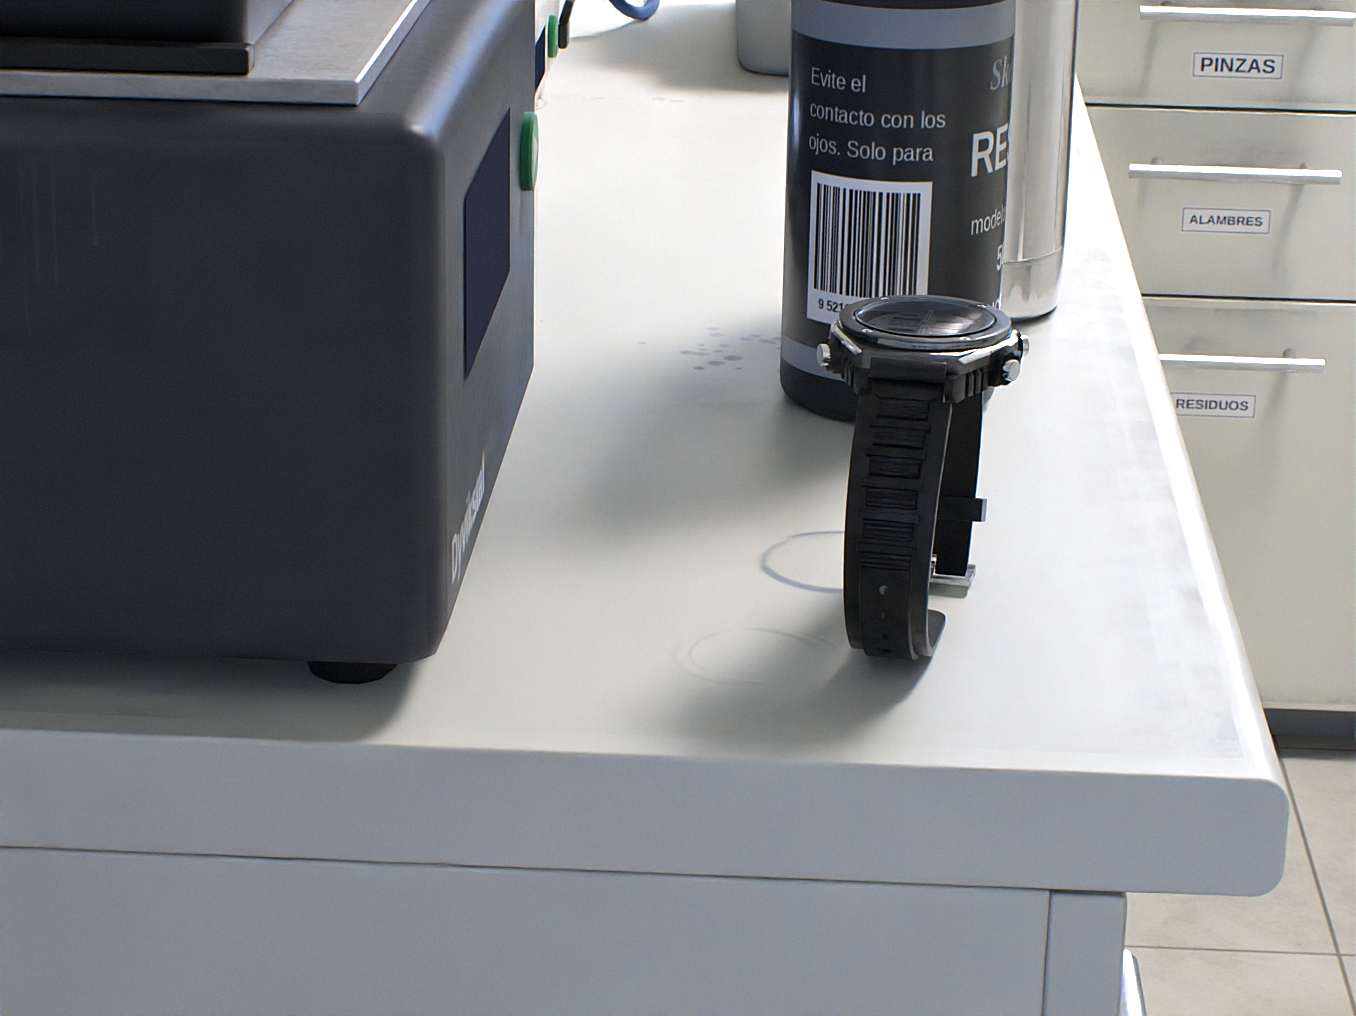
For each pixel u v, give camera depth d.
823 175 0.953
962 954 0.752
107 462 0.744
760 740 0.750
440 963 0.760
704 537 0.878
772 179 1.264
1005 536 0.883
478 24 0.832
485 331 0.819
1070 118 1.071
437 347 0.738
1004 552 0.872
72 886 0.758
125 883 0.757
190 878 0.756
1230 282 2.713
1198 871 0.743
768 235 1.183
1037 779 0.737
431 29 0.815
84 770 0.749
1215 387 2.744
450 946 0.758
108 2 0.736
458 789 0.746
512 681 0.780
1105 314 1.093
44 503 0.748
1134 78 2.660
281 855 0.754
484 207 0.806
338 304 0.729
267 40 0.768
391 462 0.741
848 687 0.781
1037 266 1.073
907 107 0.937
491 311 0.831
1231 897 2.602
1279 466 2.764
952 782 0.739
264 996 0.765
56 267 0.729
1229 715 0.769
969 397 0.839
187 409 0.739
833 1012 0.759
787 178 0.974
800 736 0.752
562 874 0.751
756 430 0.967
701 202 1.227
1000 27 0.944
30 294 0.732
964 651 0.804
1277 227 2.695
